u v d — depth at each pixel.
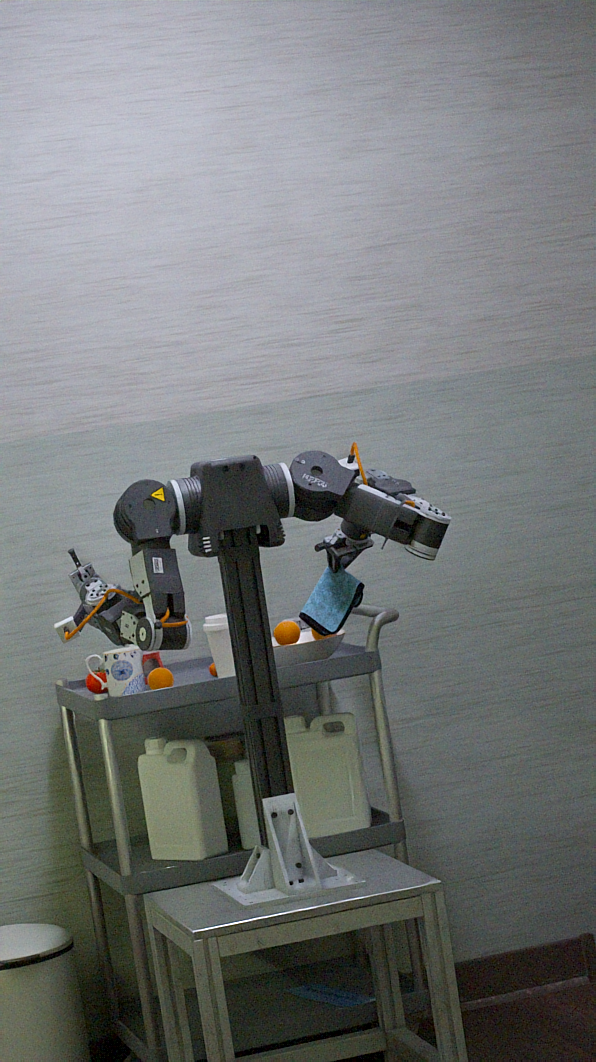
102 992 5.243
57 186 5.186
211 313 5.277
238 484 4.498
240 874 4.845
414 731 5.413
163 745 5.009
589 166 5.495
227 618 4.588
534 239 5.464
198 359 5.272
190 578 5.276
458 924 5.447
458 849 5.444
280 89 5.308
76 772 5.150
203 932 4.352
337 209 5.346
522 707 5.477
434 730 5.425
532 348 5.468
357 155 5.355
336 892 4.491
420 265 5.397
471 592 5.441
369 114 5.360
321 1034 5.358
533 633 5.480
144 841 5.211
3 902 5.184
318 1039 5.346
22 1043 4.911
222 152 5.277
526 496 5.470
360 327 5.364
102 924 5.171
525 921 5.488
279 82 5.307
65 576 5.206
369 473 4.725
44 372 5.187
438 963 4.461
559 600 5.495
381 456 5.382
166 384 5.255
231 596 4.531
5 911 5.186
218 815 4.961
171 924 4.526
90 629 5.222
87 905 5.231
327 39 5.333
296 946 5.352
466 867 5.450
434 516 4.537
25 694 5.189
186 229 5.260
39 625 5.194
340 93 5.343
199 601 5.282
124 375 5.231
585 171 5.493
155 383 5.249
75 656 5.215
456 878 5.444
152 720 5.260
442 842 5.434
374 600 5.383
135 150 5.228
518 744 5.476
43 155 5.178
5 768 5.180
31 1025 4.913
